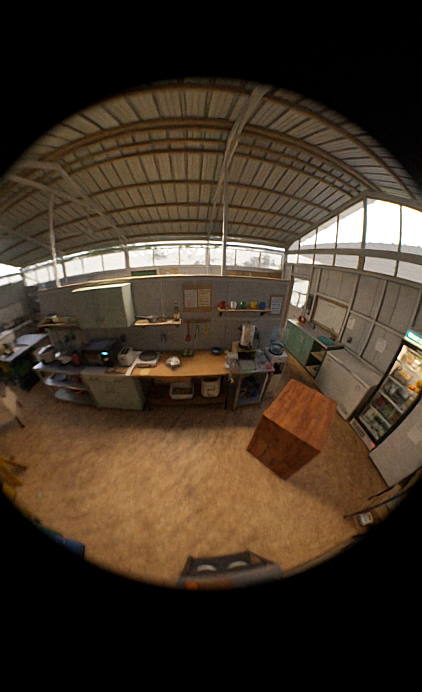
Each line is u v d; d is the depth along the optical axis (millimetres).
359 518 472
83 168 1262
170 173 1902
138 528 783
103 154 1139
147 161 1551
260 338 2504
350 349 2482
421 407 657
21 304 3974
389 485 627
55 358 1920
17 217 1516
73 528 523
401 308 1354
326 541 458
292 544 570
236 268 4764
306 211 2704
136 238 4326
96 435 1739
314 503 933
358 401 1682
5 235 1705
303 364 3303
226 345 2506
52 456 1217
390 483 631
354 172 1011
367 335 2042
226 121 818
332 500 885
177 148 1372
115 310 1779
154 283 1979
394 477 626
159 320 2146
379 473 893
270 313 2305
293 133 805
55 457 1224
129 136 1007
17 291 3685
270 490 1206
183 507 1073
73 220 2584
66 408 2038
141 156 1383
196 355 2343
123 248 4025
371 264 2738
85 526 610
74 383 2015
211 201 2792
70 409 2042
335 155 899
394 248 1380
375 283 1803
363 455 1251
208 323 2309
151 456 1613
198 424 2131
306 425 1171
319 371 2682
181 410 2363
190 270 4788
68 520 581
